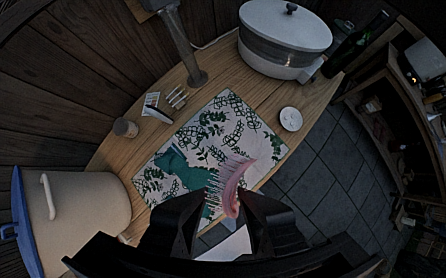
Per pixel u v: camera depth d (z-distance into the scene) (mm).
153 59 391
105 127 419
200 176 331
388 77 461
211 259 360
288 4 213
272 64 319
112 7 156
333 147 1114
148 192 332
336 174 1047
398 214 654
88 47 182
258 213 66
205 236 1019
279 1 272
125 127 310
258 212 66
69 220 112
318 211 981
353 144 1093
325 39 227
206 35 477
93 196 201
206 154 347
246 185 322
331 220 933
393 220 678
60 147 257
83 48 172
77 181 183
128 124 327
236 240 376
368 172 989
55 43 105
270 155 334
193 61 424
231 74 398
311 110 354
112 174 336
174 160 335
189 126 368
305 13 248
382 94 848
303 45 224
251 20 249
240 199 114
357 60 894
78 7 98
